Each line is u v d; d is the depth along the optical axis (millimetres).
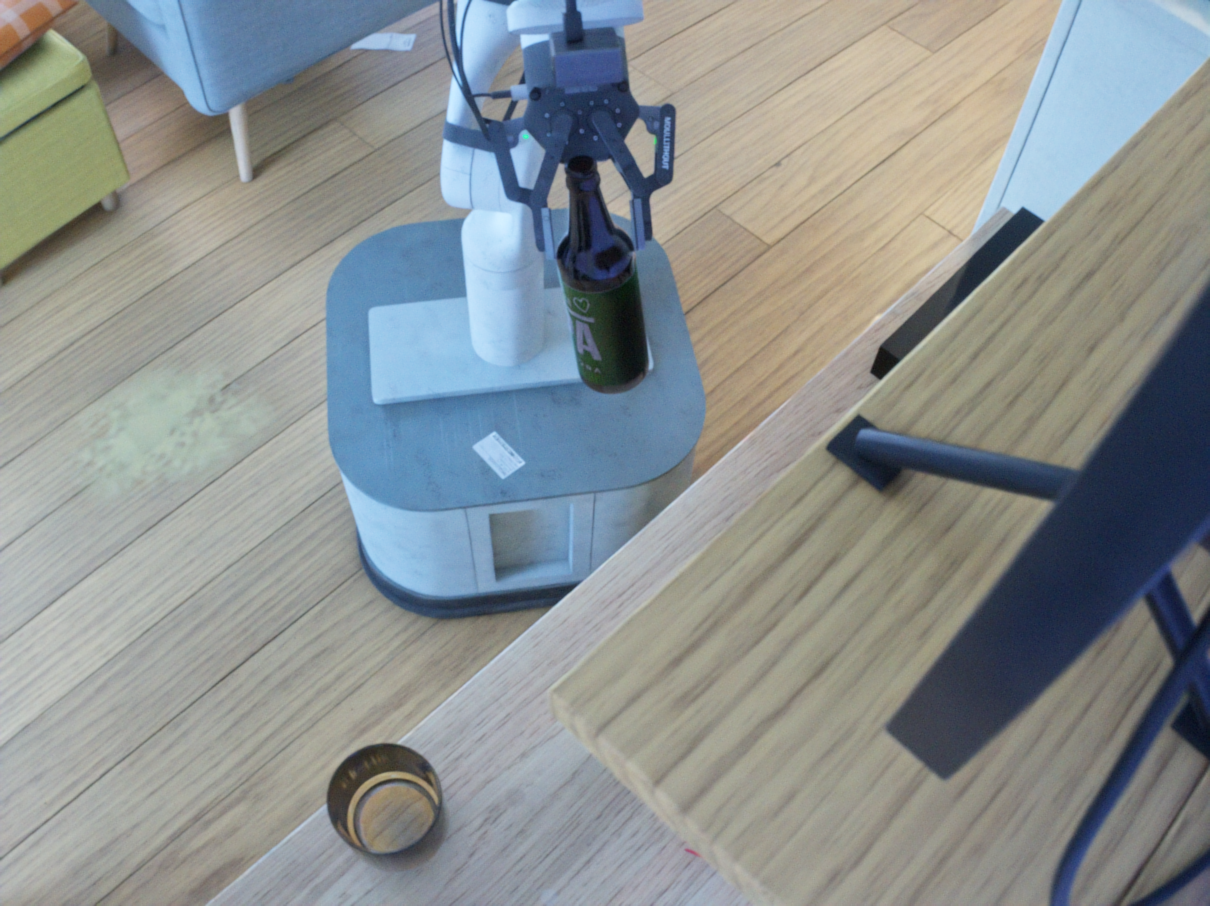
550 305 1402
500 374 1338
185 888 1261
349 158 1992
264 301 1791
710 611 416
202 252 1850
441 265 1448
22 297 1784
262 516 1565
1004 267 525
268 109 2069
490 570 1395
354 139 2023
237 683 1420
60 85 1612
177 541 1535
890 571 428
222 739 1375
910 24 2317
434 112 2073
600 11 687
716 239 1907
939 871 362
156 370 1704
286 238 1873
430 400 1325
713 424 1686
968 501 448
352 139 2023
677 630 411
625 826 757
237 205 1917
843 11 2328
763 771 382
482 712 801
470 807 760
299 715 1401
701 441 1668
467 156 1088
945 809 375
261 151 1999
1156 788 379
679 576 424
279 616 1479
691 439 1308
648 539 888
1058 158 1106
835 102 2140
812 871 362
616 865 741
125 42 2200
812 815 373
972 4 2385
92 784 1329
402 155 2000
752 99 2130
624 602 856
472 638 1474
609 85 754
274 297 1797
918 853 366
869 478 448
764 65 2196
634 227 778
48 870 1256
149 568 1508
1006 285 518
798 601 420
